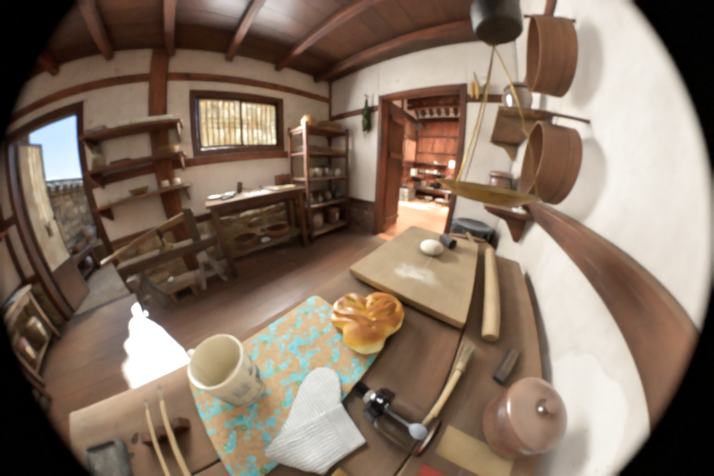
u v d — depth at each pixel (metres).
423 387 0.188
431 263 0.466
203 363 0.143
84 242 0.743
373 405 0.143
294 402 0.162
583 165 0.206
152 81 0.612
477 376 0.186
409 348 0.259
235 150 1.523
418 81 1.385
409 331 0.295
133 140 0.703
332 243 2.230
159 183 1.005
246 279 1.438
